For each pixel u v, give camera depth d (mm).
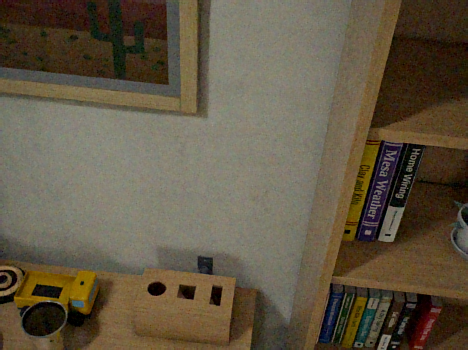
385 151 875
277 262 1402
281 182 1234
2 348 1254
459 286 941
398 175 910
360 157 761
